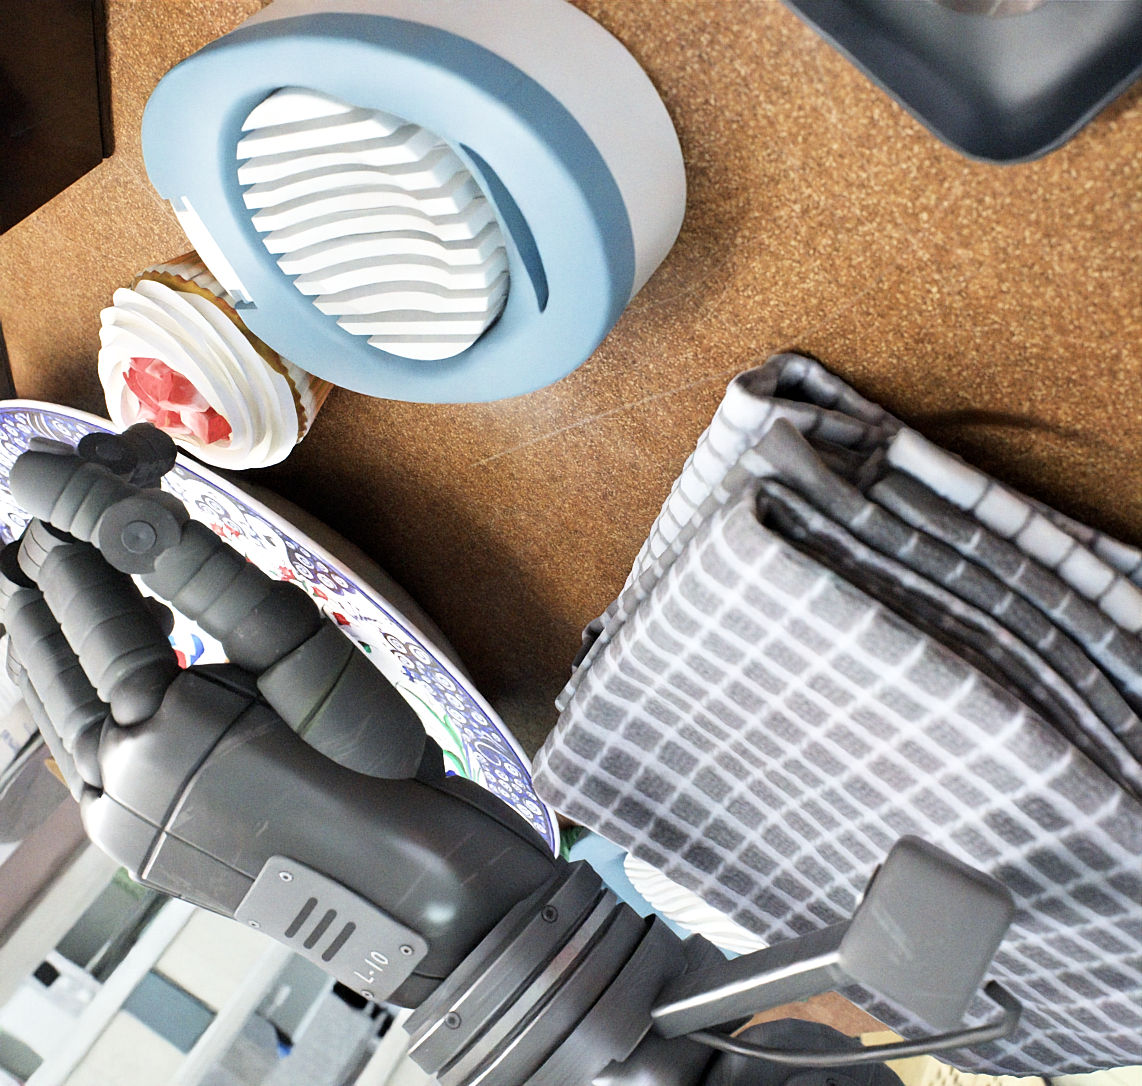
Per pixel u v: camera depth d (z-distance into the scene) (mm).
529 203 215
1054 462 242
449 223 235
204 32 281
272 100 235
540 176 209
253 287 284
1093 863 217
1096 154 191
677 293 263
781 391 256
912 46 189
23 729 867
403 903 246
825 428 244
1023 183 201
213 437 325
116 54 304
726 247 246
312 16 222
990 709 211
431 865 246
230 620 245
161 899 7064
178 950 3933
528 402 322
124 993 3810
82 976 6191
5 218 311
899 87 190
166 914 3962
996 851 234
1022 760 213
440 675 381
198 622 248
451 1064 252
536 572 389
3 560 265
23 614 260
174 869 257
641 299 270
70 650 258
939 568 223
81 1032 3727
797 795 271
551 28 216
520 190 214
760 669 242
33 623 259
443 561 418
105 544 239
